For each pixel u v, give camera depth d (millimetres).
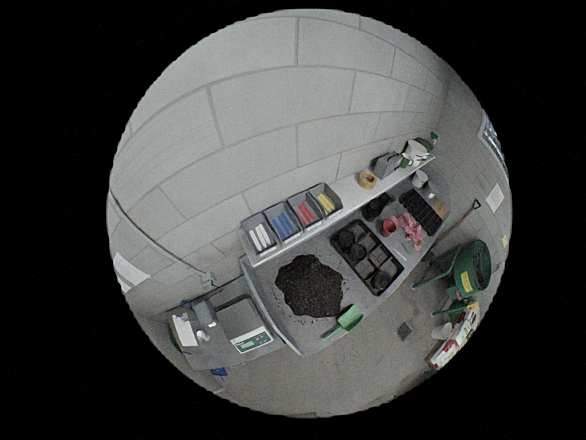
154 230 392
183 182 381
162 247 464
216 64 201
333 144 657
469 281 873
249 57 233
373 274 1023
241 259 861
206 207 506
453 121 959
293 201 758
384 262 1119
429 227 1263
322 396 934
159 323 823
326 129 570
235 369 1100
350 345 1399
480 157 826
